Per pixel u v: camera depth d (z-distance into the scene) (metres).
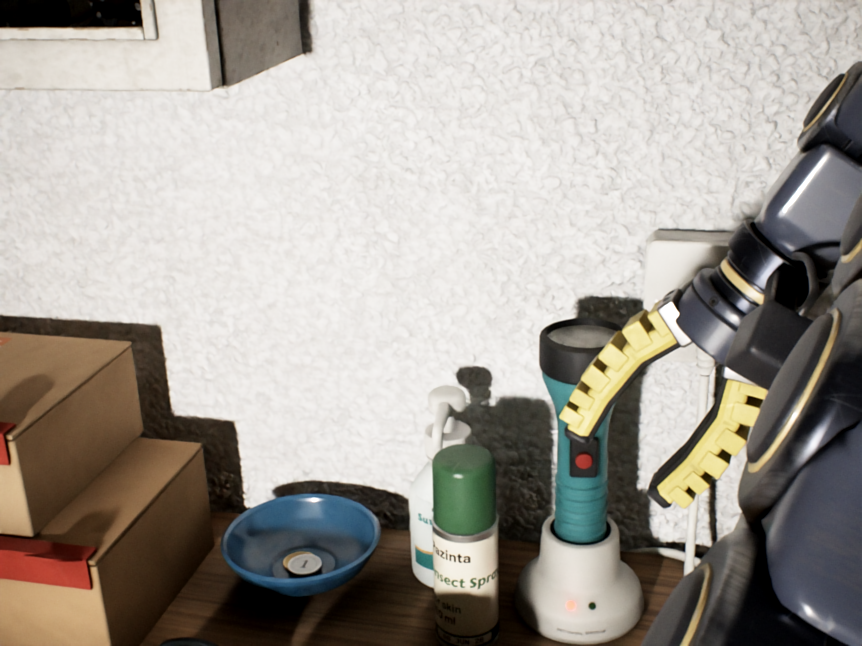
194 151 0.797
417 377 0.828
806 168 0.445
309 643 0.738
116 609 0.707
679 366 0.779
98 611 0.692
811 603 0.168
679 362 0.777
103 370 0.774
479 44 0.723
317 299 0.822
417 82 0.742
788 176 0.453
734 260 0.474
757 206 0.723
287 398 0.861
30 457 0.694
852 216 0.234
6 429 0.676
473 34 0.721
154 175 0.811
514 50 0.719
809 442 0.183
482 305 0.794
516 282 0.780
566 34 0.708
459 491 0.676
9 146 0.829
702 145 0.716
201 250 0.828
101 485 0.764
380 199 0.780
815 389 0.186
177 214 0.820
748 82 0.694
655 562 0.814
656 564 0.811
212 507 0.920
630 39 0.700
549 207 0.754
